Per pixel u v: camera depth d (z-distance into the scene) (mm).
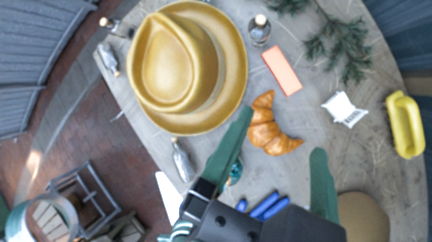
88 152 1589
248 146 375
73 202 1706
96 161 1588
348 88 308
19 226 735
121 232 1586
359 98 306
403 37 359
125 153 1479
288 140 329
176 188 433
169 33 263
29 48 1022
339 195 343
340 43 278
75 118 1543
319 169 136
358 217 263
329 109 325
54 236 1535
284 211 59
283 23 308
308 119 339
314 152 161
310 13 292
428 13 216
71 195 1768
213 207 71
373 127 310
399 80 274
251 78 345
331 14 282
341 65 301
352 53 290
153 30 268
